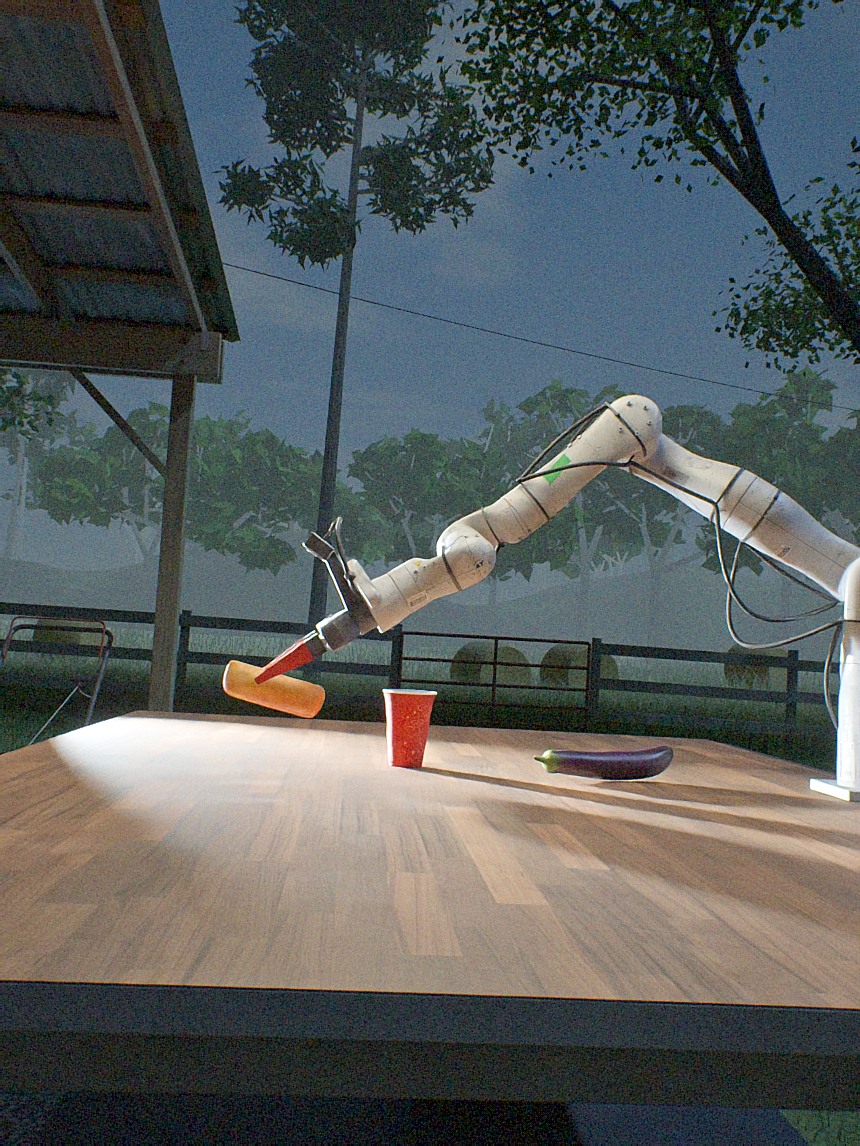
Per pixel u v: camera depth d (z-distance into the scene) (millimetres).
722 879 911
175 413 4646
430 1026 569
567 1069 583
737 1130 1802
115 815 1055
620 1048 577
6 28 3001
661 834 1124
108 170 3712
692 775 1713
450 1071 578
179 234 3962
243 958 613
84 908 703
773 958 676
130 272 4480
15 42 3064
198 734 1934
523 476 1646
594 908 780
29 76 3215
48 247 4326
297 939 657
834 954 694
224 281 4576
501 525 1632
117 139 3518
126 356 4607
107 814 1058
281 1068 572
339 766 1565
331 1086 573
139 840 937
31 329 4583
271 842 961
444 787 1398
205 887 778
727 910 798
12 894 729
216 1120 1729
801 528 1608
